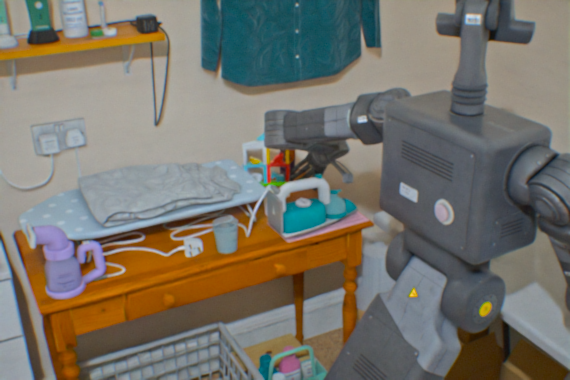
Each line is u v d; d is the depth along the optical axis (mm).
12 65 1864
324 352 2744
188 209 1979
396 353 1450
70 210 1980
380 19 2438
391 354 1458
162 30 2067
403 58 2545
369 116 1547
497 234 1299
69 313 1812
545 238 2052
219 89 2260
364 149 2621
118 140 2169
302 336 2724
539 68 2312
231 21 2093
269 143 1739
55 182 2128
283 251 2045
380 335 1494
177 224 2128
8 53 1771
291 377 2454
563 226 1227
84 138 2108
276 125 1732
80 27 1884
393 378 1433
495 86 2511
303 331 2797
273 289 2674
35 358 2322
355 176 2649
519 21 1303
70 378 1892
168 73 2161
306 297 2766
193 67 2191
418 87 2627
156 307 1914
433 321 1424
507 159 1239
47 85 2010
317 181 2054
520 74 2392
